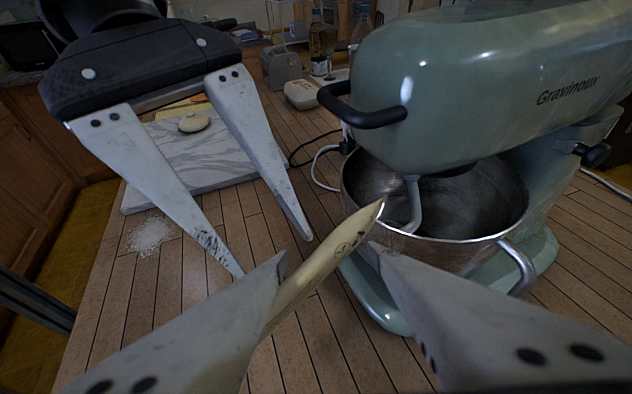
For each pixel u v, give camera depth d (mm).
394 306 342
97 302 424
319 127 828
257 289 104
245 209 564
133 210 579
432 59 161
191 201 154
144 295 426
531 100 191
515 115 194
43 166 1879
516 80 173
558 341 51
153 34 157
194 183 618
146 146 150
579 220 469
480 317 63
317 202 562
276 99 1043
